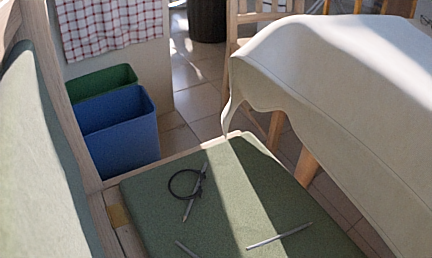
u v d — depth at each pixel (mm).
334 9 3547
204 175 553
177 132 1352
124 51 1112
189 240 453
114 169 905
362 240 886
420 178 300
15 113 160
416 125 302
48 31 316
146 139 902
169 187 536
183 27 2479
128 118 1036
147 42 1147
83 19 855
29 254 97
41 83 289
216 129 1377
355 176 439
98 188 559
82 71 1051
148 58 1200
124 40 1034
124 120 1031
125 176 601
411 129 310
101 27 924
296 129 591
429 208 282
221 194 535
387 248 837
